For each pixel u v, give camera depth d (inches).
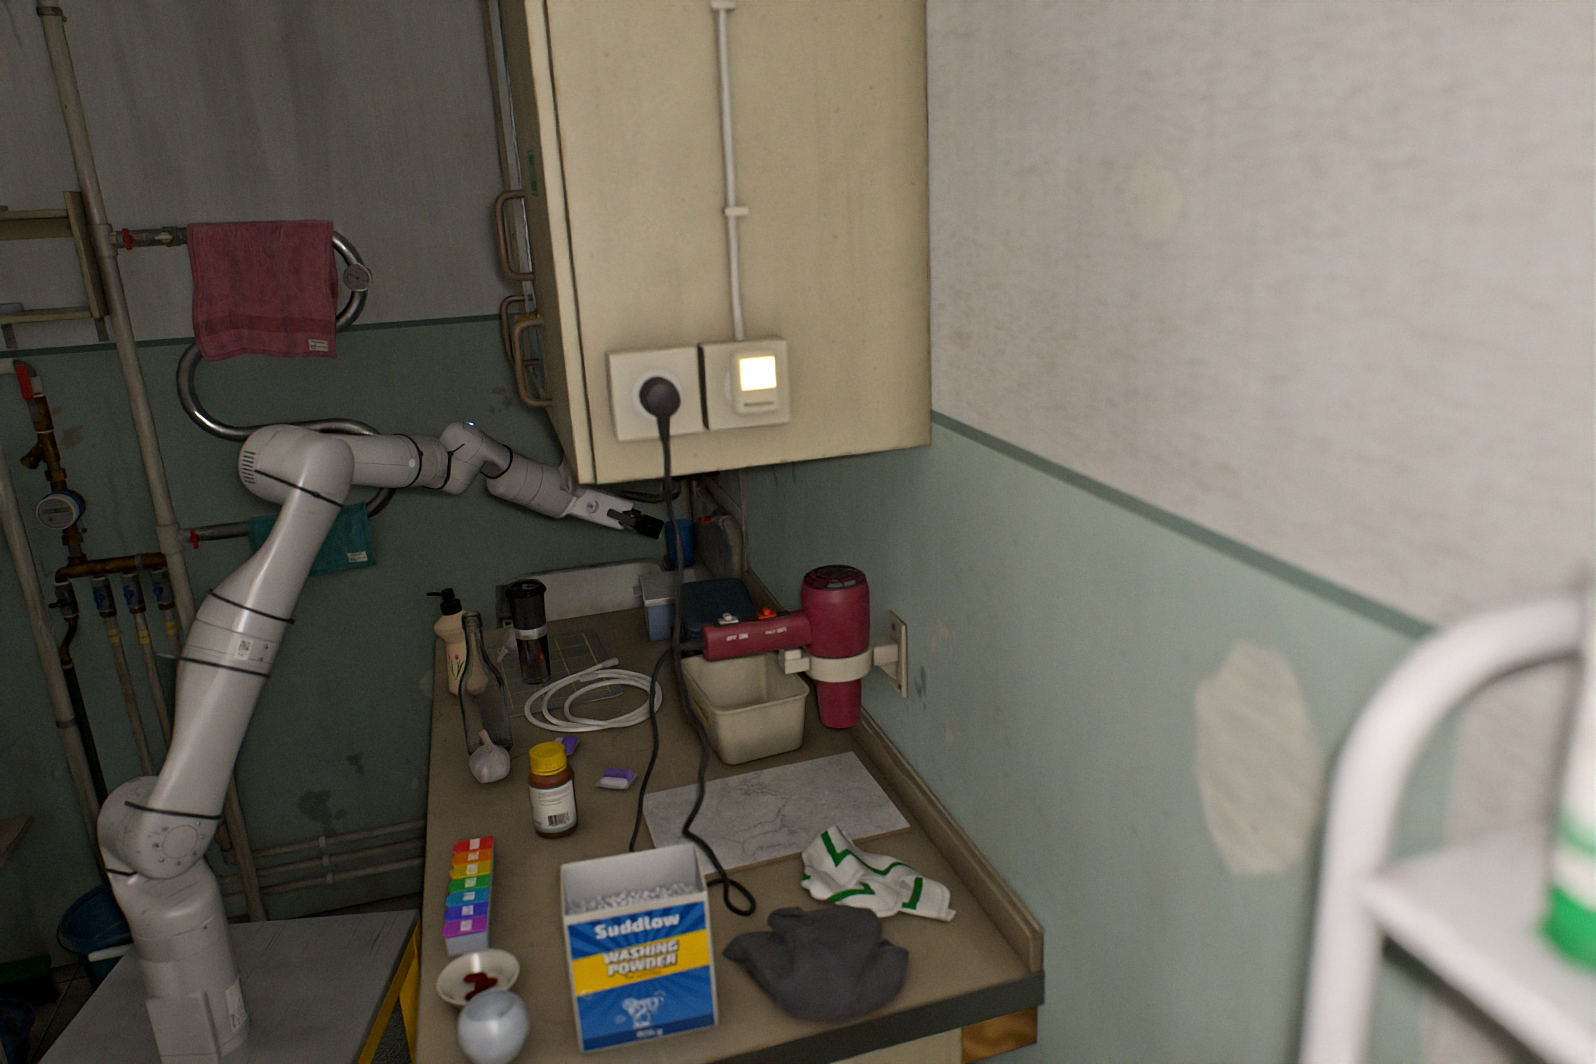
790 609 73.82
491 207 92.38
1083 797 37.69
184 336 88.26
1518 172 19.36
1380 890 14.16
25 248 83.50
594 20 38.14
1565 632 14.37
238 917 102.03
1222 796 30.04
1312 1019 15.65
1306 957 27.54
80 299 85.46
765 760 59.26
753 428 43.87
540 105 38.42
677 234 40.94
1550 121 18.67
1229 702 29.20
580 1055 39.46
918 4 41.26
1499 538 20.69
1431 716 14.04
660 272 41.14
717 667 64.75
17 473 87.39
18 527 86.14
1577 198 18.40
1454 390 21.22
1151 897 34.27
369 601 98.24
